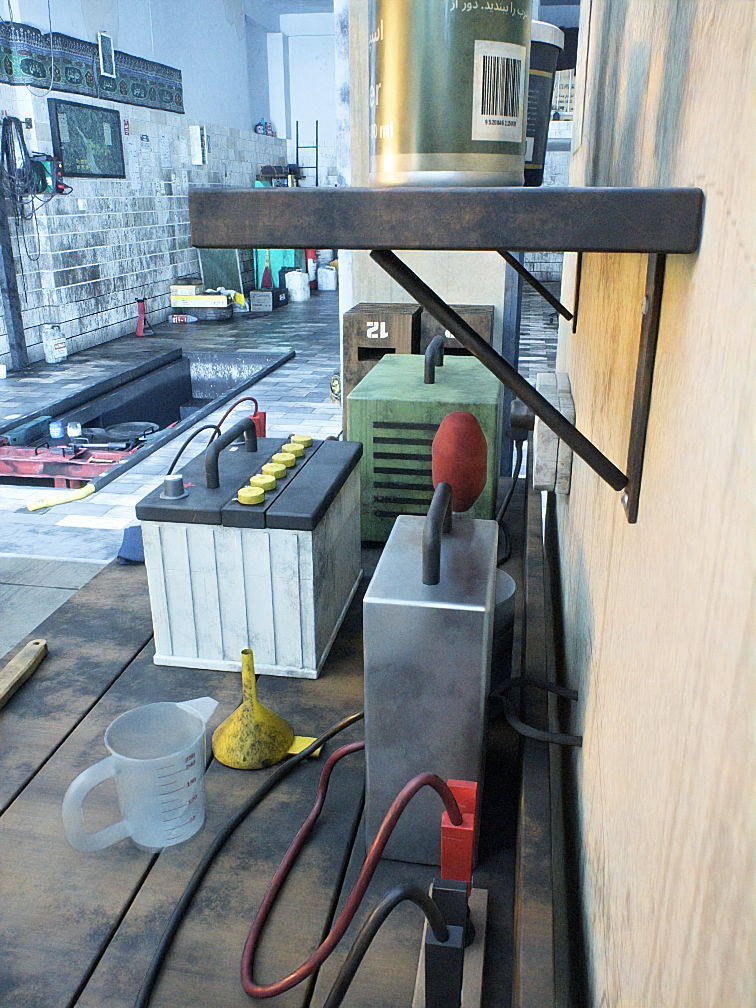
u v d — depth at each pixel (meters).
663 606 0.293
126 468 4.152
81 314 7.308
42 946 0.526
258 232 0.283
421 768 0.562
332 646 0.880
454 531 0.626
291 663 0.821
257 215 0.281
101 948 0.527
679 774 0.250
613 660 0.419
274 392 5.797
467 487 0.629
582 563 0.634
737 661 0.195
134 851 0.604
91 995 0.494
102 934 0.535
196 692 0.799
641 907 0.298
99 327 7.634
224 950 0.525
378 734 0.558
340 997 0.379
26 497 3.801
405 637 0.529
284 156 12.994
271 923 0.544
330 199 0.275
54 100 6.578
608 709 0.427
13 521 3.522
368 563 1.077
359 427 1.058
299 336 8.060
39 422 5.015
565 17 11.802
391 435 1.054
